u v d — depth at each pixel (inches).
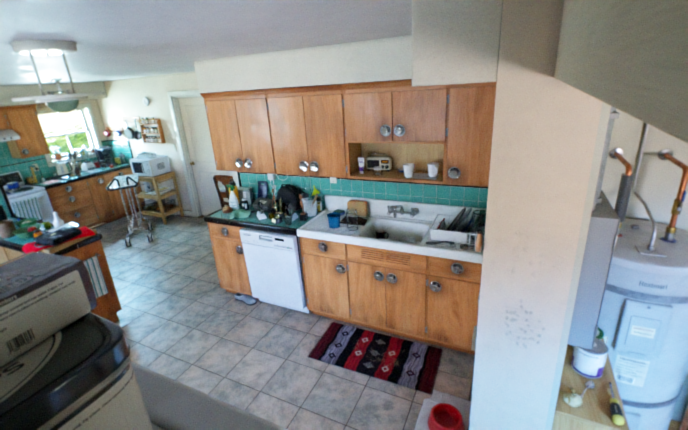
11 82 179.28
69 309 11.22
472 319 104.37
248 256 135.35
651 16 9.53
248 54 118.79
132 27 54.38
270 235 126.03
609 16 14.59
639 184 75.07
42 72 129.57
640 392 67.11
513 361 51.80
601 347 55.75
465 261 99.46
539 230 44.38
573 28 26.06
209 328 133.17
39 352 10.20
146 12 44.88
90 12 42.63
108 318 138.05
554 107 39.51
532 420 53.59
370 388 102.48
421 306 110.66
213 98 133.19
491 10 39.15
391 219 126.30
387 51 99.34
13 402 8.56
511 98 41.05
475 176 100.25
